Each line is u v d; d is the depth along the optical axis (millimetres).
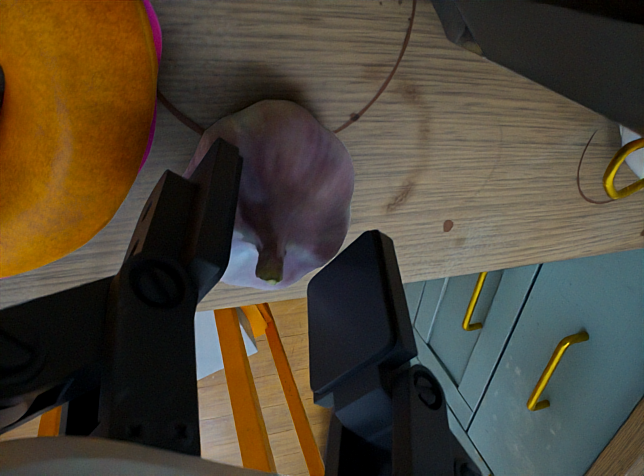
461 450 100
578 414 599
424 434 87
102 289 68
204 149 119
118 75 89
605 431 559
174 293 72
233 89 135
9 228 98
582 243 231
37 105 88
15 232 98
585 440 591
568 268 596
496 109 168
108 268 155
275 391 1633
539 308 653
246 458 475
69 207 99
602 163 203
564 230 220
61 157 93
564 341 568
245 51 130
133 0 89
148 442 54
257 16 126
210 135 119
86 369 61
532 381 679
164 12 118
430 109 160
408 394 92
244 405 528
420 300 994
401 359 99
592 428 578
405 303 108
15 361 52
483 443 812
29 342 55
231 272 129
